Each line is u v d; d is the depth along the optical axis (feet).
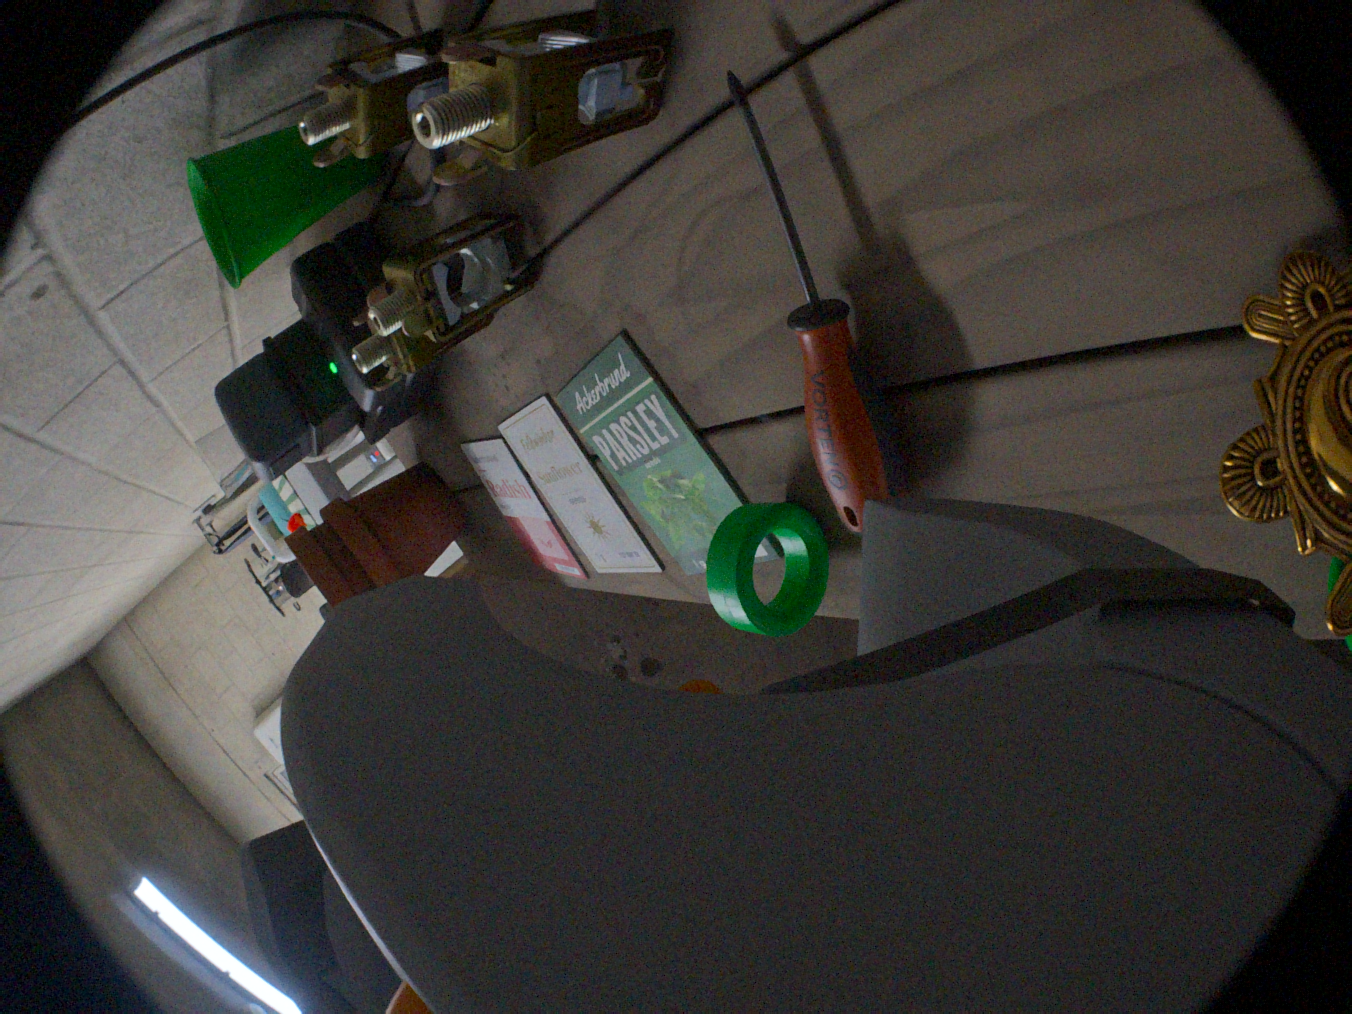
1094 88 0.305
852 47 0.410
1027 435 0.535
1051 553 0.216
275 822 8.632
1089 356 0.453
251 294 1.806
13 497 1.273
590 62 0.461
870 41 0.397
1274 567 0.391
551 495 1.331
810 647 3.698
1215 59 0.220
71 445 1.470
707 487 0.931
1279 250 0.268
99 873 3.638
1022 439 0.542
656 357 0.840
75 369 1.133
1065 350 0.460
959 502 0.343
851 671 0.205
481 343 1.154
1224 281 0.318
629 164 0.654
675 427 0.894
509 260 0.926
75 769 4.565
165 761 7.573
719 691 0.215
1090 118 0.324
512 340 1.068
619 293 0.808
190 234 1.126
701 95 0.535
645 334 0.825
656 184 0.649
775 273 0.626
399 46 0.642
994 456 0.576
